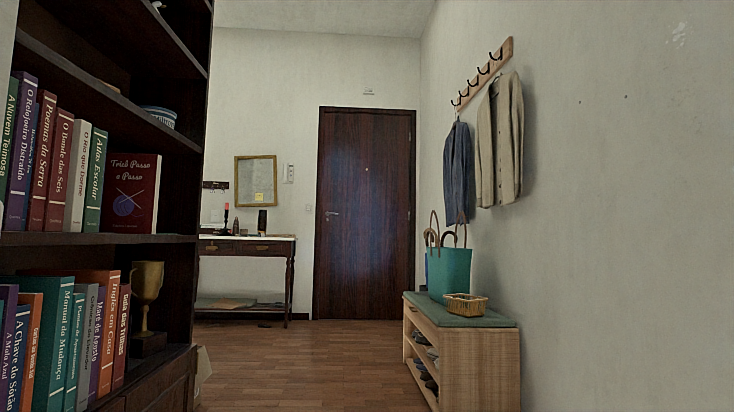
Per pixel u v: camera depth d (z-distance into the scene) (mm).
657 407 918
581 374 1207
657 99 944
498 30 1941
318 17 3648
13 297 545
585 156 1217
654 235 941
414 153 3833
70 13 891
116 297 804
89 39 1008
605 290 1109
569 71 1317
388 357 2512
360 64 3908
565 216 1317
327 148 3797
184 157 1220
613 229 1083
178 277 1180
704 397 802
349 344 2802
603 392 1105
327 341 2871
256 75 3826
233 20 3730
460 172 2323
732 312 750
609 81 1116
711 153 802
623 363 1031
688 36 863
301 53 3880
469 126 2346
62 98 740
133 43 1024
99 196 732
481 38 2181
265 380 2062
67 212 665
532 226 1541
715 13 801
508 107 1635
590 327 1170
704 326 806
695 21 847
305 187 3740
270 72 3839
